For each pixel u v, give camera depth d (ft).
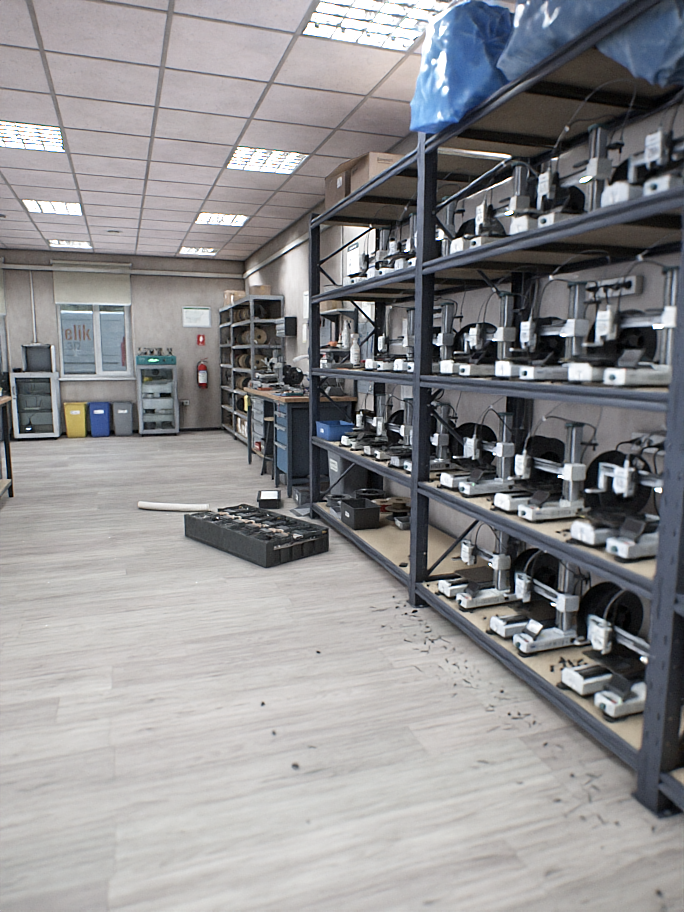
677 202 5.382
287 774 6.463
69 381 33.036
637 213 5.800
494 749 6.886
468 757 6.748
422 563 10.704
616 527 6.949
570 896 5.017
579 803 6.060
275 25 10.005
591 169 7.214
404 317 15.707
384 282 11.365
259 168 17.745
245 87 12.333
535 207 8.810
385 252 13.176
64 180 18.984
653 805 5.947
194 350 34.818
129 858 5.378
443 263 9.340
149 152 16.284
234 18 9.801
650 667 5.905
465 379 8.839
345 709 7.653
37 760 6.671
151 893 5.030
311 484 16.477
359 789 6.244
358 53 10.922
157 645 9.317
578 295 7.791
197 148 15.990
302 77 11.874
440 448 11.354
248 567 12.750
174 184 19.384
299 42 10.548
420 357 10.146
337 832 5.680
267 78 11.922
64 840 5.575
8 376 31.185
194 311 34.505
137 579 12.046
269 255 29.219
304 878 5.180
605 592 8.273
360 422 14.348
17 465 24.311
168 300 34.015
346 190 14.070
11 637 9.562
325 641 9.468
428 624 10.080
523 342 8.400
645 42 6.077
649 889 5.086
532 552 9.756
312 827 5.739
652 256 8.085
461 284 11.461
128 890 5.057
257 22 9.916
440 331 12.093
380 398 13.896
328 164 17.289
